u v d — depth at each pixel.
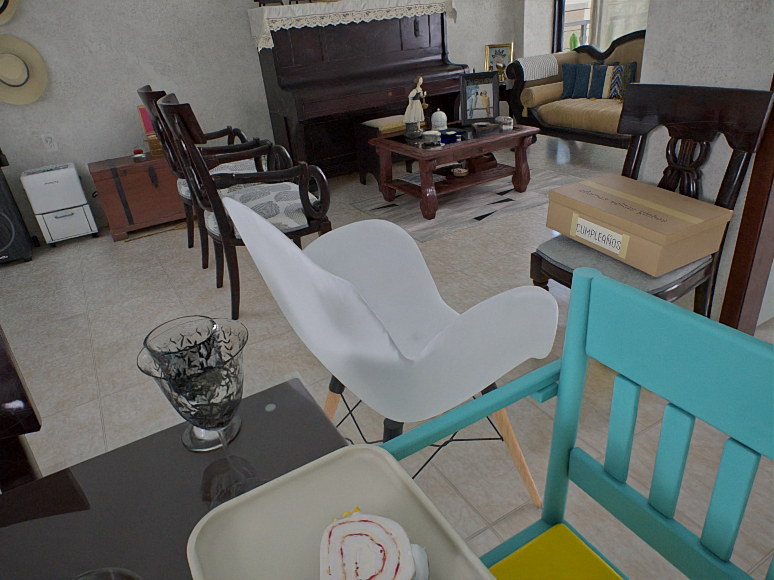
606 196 1.675
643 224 1.486
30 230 3.734
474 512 1.428
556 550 0.676
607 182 1.782
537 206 3.482
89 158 3.758
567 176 3.982
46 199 3.494
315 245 1.319
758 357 0.435
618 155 4.376
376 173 4.044
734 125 1.550
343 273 1.372
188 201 2.980
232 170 3.051
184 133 2.098
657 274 1.489
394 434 1.121
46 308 2.798
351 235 1.365
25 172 3.473
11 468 0.712
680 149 1.712
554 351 2.042
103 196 3.498
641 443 1.590
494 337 1.017
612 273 1.560
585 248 1.698
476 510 1.433
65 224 3.600
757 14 1.469
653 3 1.707
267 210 2.367
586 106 4.110
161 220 3.727
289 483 0.516
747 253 1.679
